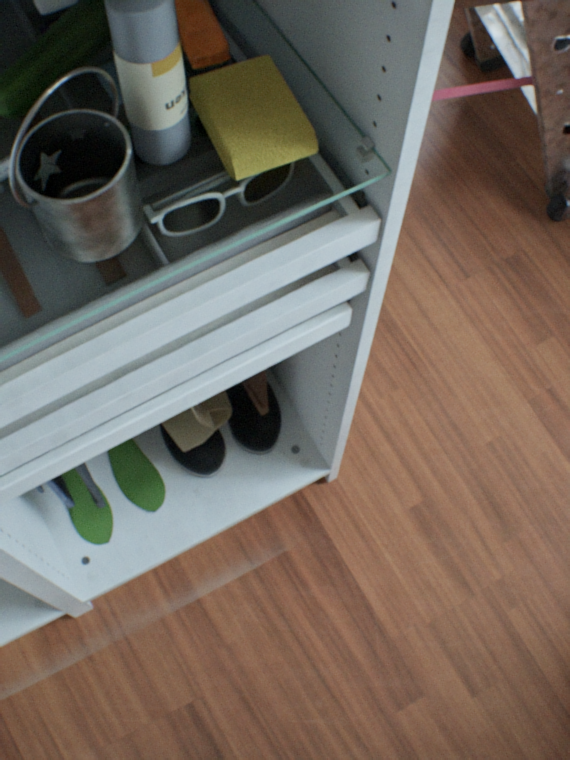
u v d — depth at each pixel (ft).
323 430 4.331
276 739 4.280
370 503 4.814
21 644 4.439
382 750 4.264
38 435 2.406
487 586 4.632
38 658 4.412
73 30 2.150
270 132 2.100
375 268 2.614
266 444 4.542
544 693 4.389
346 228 2.349
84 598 4.303
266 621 4.536
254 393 4.403
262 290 2.356
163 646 4.466
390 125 2.049
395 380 5.118
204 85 2.161
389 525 4.765
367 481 4.865
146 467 4.590
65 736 4.247
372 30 1.882
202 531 4.465
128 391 2.467
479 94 6.050
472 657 4.471
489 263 5.462
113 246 1.995
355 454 4.929
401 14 1.731
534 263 5.472
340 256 2.432
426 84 1.855
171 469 4.597
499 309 5.328
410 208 5.616
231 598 4.582
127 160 1.823
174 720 4.306
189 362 2.509
